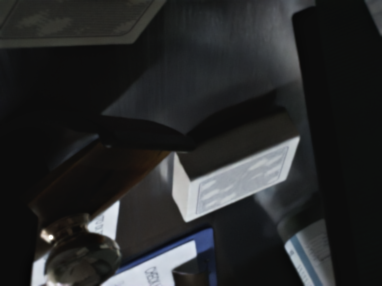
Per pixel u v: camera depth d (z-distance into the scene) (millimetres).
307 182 797
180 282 858
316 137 59
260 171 629
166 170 630
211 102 566
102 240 469
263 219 835
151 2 384
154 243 757
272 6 494
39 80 454
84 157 442
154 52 481
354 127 56
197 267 860
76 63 456
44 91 466
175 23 464
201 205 636
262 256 951
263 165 621
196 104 559
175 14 457
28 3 347
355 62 60
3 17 347
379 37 60
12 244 77
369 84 58
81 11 367
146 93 517
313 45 64
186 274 828
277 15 505
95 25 380
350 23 63
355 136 55
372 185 52
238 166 601
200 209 643
